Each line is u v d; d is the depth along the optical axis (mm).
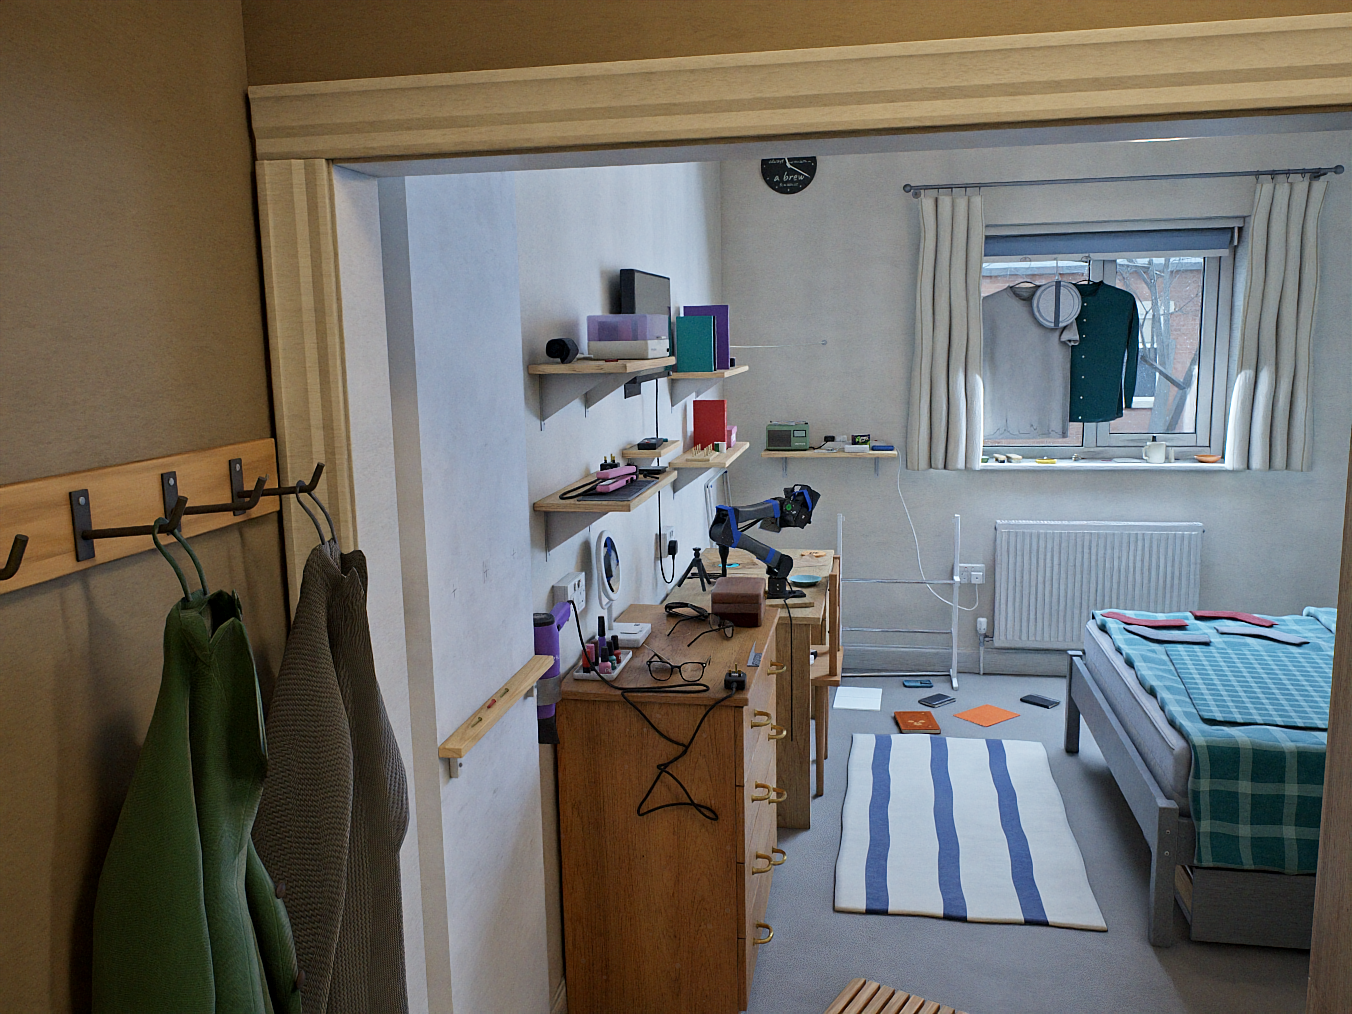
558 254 2551
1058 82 1119
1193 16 1099
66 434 1008
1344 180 4657
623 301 3016
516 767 2101
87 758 1038
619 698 2456
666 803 2489
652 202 3602
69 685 1014
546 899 2502
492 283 1946
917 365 4967
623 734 2481
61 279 1000
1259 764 2807
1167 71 1098
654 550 3685
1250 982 2755
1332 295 4736
